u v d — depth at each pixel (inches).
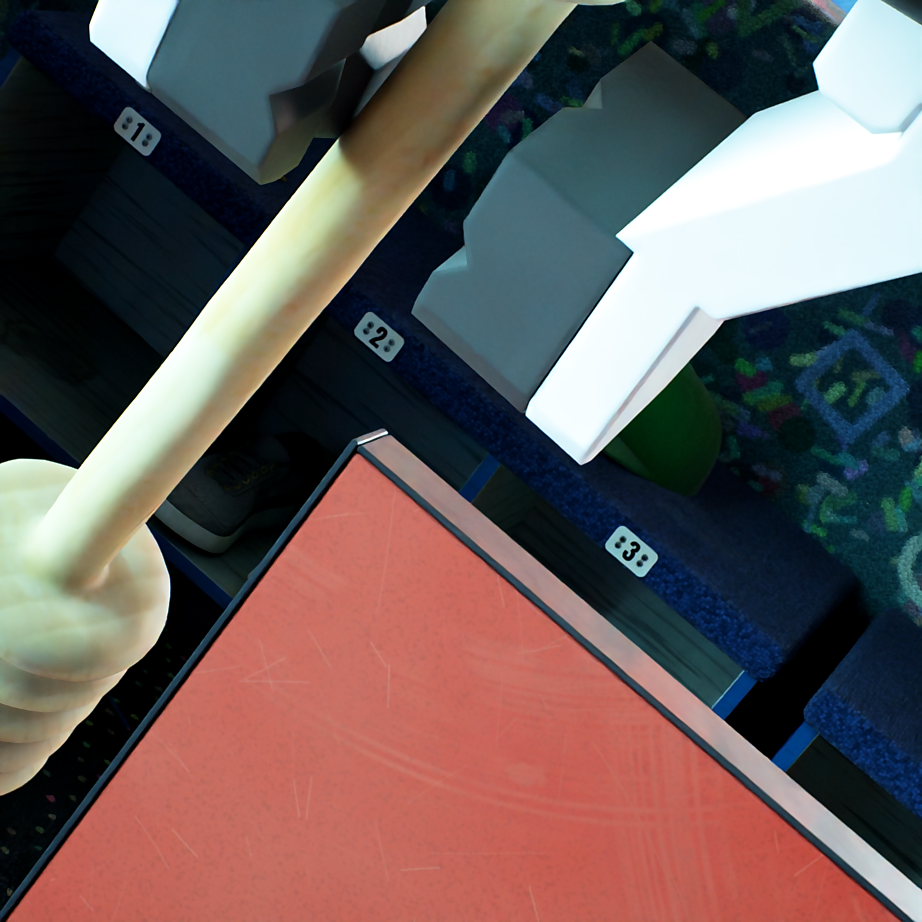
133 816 34.80
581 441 5.84
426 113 6.08
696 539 97.59
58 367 108.94
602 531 94.64
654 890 32.37
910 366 106.48
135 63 6.02
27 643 7.57
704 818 31.99
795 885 31.71
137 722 95.18
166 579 8.01
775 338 108.25
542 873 32.86
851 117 4.93
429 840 33.33
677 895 32.27
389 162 6.21
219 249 115.78
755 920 31.96
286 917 34.23
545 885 32.87
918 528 107.42
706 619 93.79
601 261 5.53
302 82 5.76
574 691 32.32
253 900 34.36
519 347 5.80
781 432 108.79
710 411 100.41
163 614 7.94
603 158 5.65
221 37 5.82
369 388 114.32
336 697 33.47
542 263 5.63
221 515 102.16
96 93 98.94
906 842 109.09
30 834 84.39
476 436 95.83
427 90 6.04
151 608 7.89
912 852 109.07
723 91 107.39
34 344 109.35
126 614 7.81
